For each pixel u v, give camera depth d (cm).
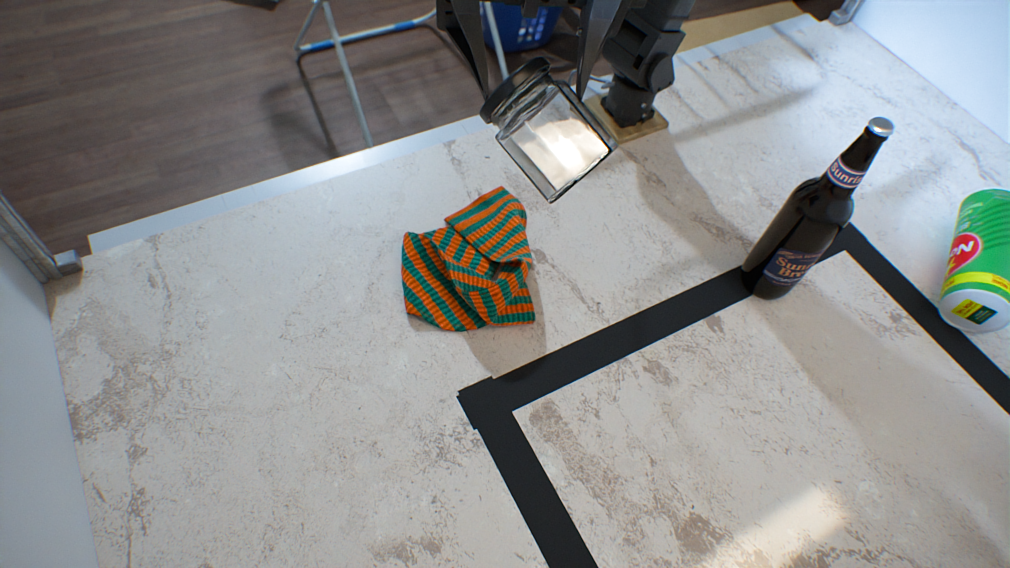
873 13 102.4
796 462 62.7
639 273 73.8
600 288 72.2
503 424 62.3
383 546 55.3
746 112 91.1
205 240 71.3
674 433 63.3
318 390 62.7
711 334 70.0
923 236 80.7
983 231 73.7
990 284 68.7
